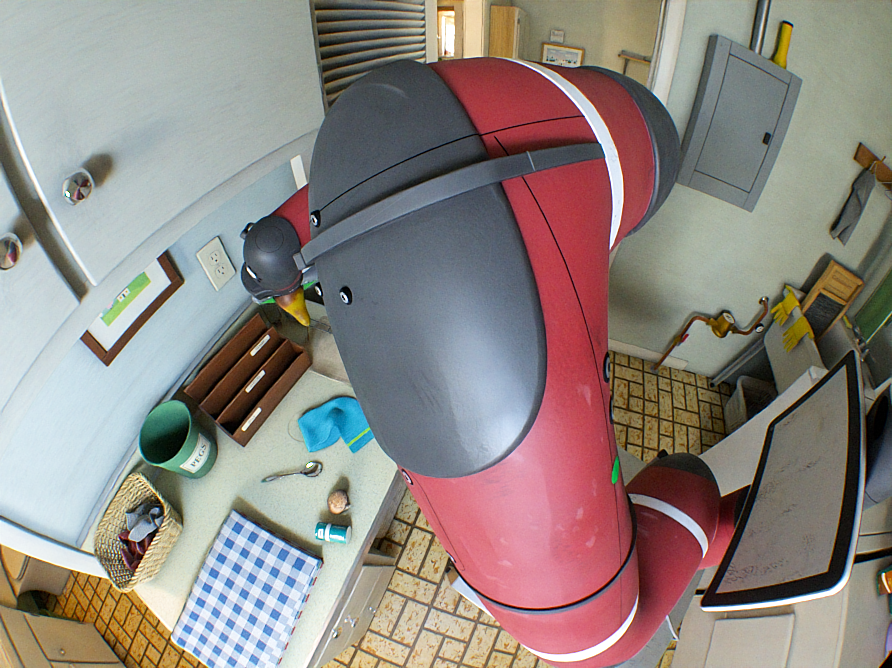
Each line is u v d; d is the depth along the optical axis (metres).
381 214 0.065
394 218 0.064
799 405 0.223
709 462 1.199
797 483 0.157
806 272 0.990
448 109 0.065
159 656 0.645
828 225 0.789
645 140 0.112
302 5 0.302
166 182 0.252
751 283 1.204
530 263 0.068
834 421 0.147
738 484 0.925
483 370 0.068
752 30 0.520
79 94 0.124
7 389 0.115
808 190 0.773
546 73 0.082
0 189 0.085
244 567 0.430
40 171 0.118
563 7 2.090
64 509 0.305
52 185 0.134
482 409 0.070
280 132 0.378
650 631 0.175
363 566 0.628
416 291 0.069
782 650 0.263
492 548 0.093
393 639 0.937
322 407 0.682
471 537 0.096
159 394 0.567
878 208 0.544
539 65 0.087
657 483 0.284
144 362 0.520
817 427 0.170
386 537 1.241
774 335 1.148
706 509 0.240
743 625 0.488
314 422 0.656
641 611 0.175
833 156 0.605
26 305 0.133
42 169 0.119
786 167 0.784
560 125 0.074
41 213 0.137
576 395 0.073
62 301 0.171
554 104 0.075
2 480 0.175
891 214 0.494
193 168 0.277
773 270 1.096
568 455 0.076
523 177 0.068
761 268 1.128
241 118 0.311
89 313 0.211
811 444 0.167
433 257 0.066
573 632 0.115
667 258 1.353
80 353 0.370
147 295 0.493
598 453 0.080
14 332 0.123
